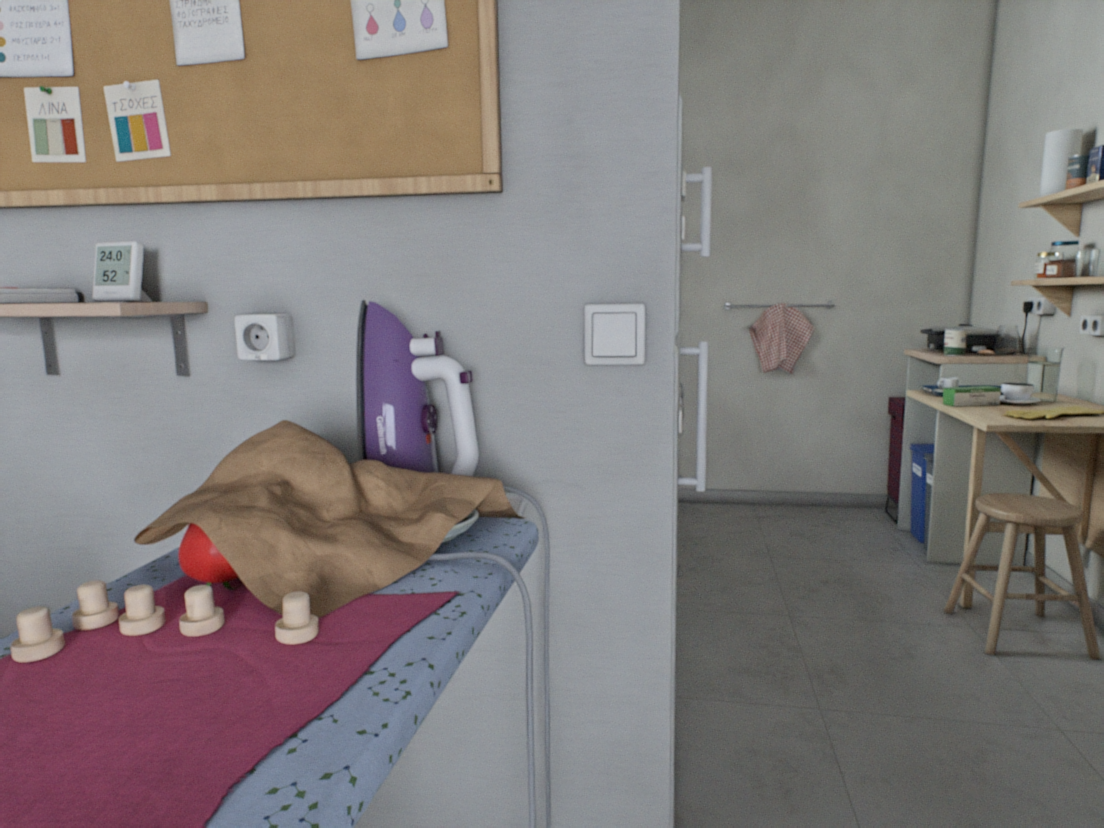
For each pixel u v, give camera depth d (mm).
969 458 3021
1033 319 3027
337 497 737
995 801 1675
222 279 1064
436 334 929
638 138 937
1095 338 2577
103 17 1014
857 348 3807
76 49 1028
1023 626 2530
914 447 3392
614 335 975
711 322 3907
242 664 513
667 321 968
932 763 1807
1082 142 2688
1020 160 3174
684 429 4026
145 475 1140
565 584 1054
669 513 1011
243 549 617
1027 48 3137
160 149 1031
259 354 1026
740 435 3980
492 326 1009
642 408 993
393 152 978
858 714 2015
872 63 3580
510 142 964
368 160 985
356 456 1075
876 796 1692
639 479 1010
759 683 2177
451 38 941
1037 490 2973
